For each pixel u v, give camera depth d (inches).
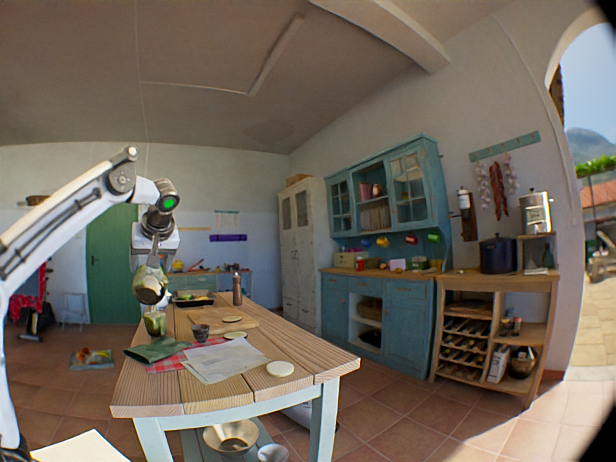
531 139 34.26
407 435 31.29
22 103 68.63
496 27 33.44
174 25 56.57
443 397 39.58
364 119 102.03
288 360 22.33
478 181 52.44
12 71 48.01
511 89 37.06
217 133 136.94
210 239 142.40
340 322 91.97
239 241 153.63
